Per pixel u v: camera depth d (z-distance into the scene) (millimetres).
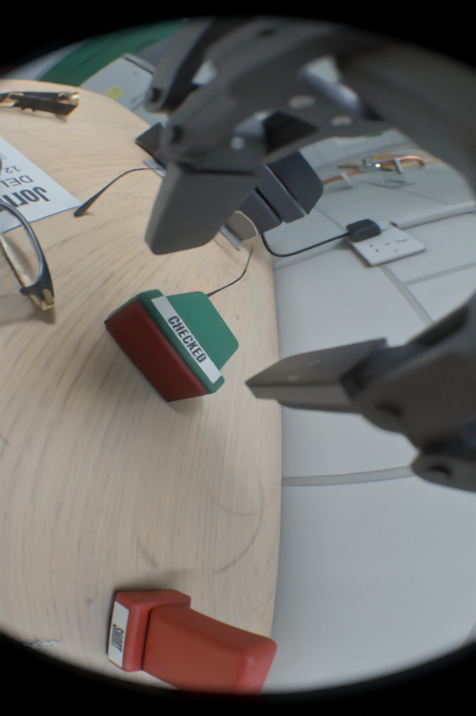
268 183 217
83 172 99
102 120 118
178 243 64
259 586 88
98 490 65
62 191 84
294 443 190
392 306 221
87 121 98
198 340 114
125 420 90
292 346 267
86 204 92
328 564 101
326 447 172
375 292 247
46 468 54
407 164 473
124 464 79
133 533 64
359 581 79
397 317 210
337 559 101
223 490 116
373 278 262
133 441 88
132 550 58
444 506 92
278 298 345
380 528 106
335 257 336
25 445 52
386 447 146
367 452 152
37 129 53
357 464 150
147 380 108
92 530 52
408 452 134
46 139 64
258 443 164
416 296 210
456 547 64
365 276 272
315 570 101
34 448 54
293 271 374
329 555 107
